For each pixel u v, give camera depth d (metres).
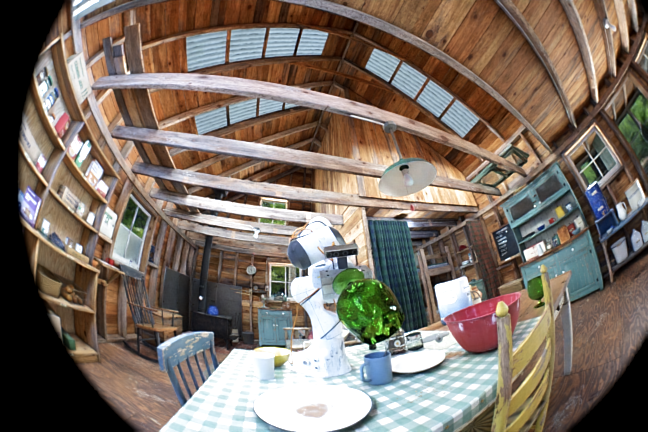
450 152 3.678
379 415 0.174
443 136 1.605
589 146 2.214
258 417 0.134
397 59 3.203
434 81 2.958
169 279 2.052
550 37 0.772
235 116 3.006
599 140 1.351
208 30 1.443
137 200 1.534
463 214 3.665
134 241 1.505
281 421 0.131
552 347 0.184
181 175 1.628
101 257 0.681
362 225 2.212
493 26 0.853
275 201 5.207
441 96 3.199
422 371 0.356
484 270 2.463
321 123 4.924
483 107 2.842
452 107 3.202
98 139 0.727
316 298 0.590
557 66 0.978
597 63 0.720
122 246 1.197
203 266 2.673
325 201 2.202
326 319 0.548
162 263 2.097
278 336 2.834
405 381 0.317
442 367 0.343
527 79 1.172
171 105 1.832
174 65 1.490
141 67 0.701
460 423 0.099
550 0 0.501
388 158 3.060
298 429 0.114
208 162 3.073
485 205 3.262
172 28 1.118
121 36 0.576
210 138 1.392
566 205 1.542
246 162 4.101
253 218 4.688
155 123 1.126
